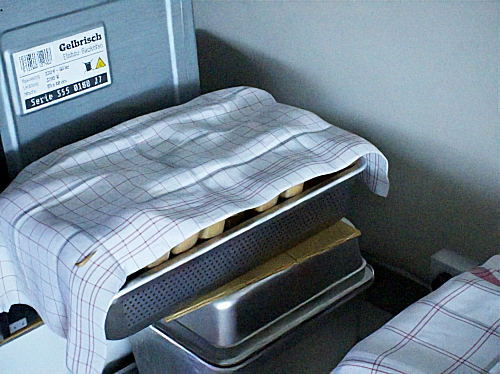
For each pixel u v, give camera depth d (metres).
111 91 1.512
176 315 1.265
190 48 1.593
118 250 1.151
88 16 1.436
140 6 1.498
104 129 1.527
